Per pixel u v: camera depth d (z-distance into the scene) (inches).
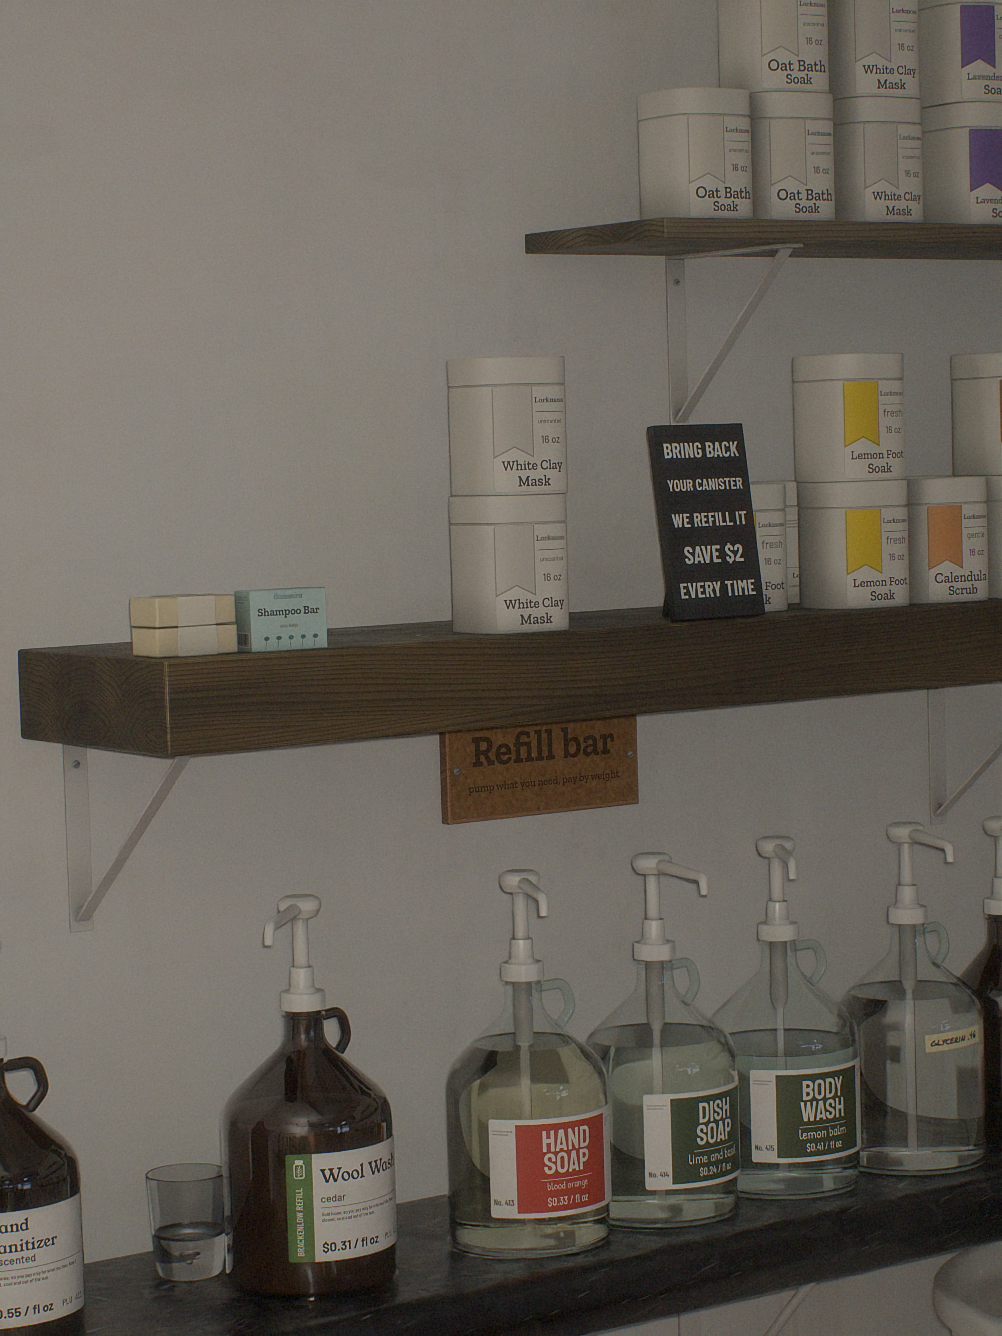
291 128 132.12
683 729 145.34
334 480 133.98
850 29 138.28
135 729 118.20
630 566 143.23
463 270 137.38
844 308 150.00
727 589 132.44
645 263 143.08
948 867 155.22
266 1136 121.39
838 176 139.38
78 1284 115.68
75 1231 115.47
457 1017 138.67
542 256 139.77
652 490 143.79
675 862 145.36
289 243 132.27
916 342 152.71
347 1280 121.85
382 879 136.14
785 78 135.44
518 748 139.22
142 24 127.92
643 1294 127.11
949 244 141.40
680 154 132.96
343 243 133.80
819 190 136.37
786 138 135.46
